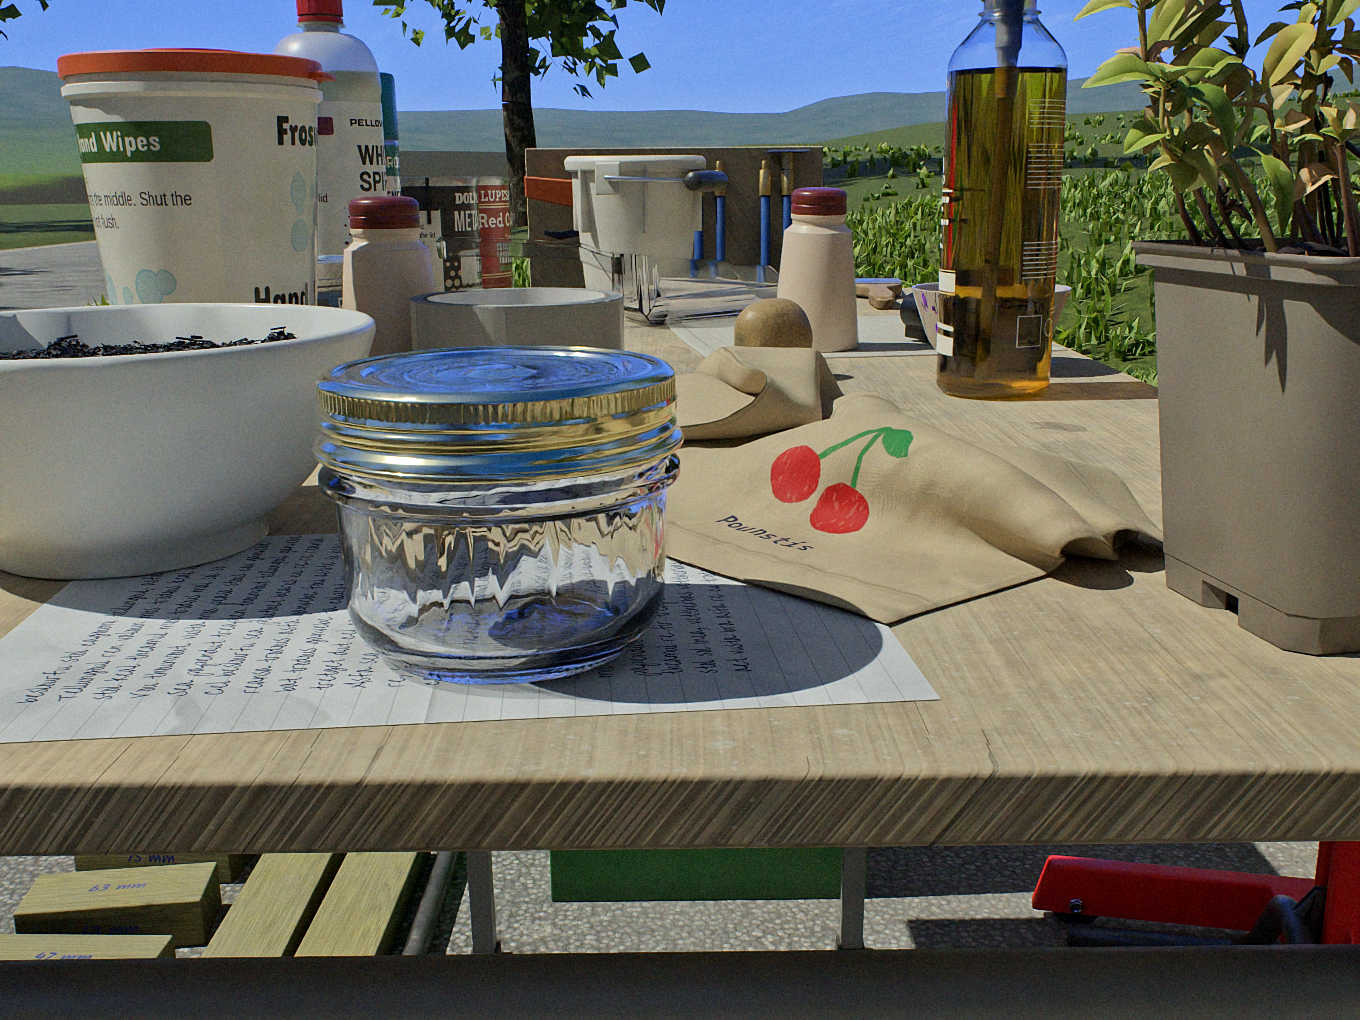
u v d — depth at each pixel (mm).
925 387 753
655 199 1244
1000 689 309
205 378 363
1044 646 337
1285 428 318
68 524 377
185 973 382
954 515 411
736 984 379
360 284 713
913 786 268
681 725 290
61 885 1633
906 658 329
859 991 378
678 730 288
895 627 352
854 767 269
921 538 421
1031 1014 378
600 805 268
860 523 433
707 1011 377
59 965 385
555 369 332
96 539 386
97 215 614
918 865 1787
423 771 269
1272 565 331
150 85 576
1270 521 329
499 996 378
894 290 1300
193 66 577
